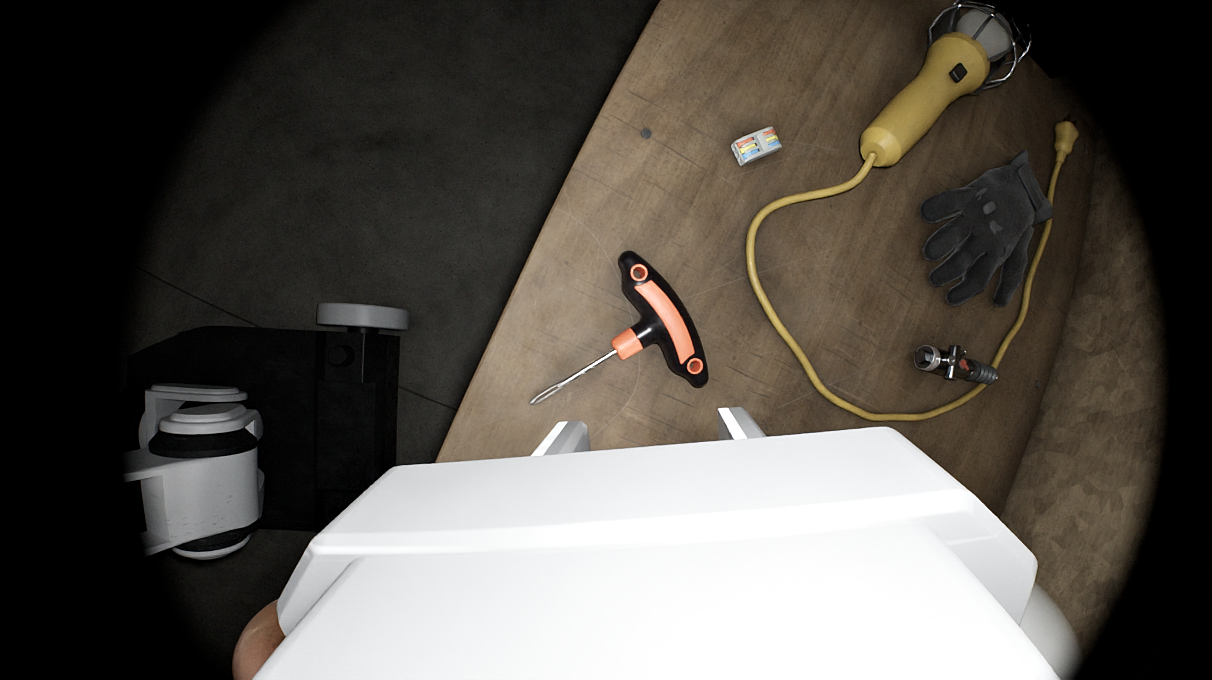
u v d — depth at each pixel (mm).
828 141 391
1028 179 434
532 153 1183
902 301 419
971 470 455
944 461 444
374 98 1076
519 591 51
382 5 1058
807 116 385
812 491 60
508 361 337
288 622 64
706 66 360
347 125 1066
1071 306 487
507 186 1173
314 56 1028
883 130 339
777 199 382
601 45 1206
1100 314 447
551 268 341
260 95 1001
